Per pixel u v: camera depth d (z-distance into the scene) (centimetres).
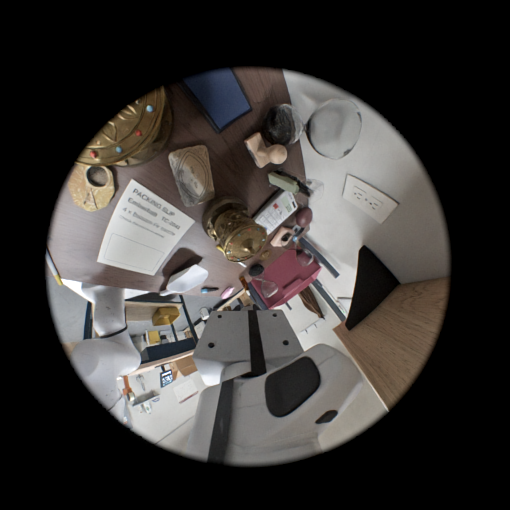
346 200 21.5
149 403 112.1
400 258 15.8
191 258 29.9
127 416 68.7
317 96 7.2
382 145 6.9
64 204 5.8
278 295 71.1
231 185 20.5
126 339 25.0
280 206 29.7
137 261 20.4
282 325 13.2
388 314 15.4
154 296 135.0
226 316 15.3
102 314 21.1
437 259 7.7
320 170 21.0
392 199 10.9
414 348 6.1
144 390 117.6
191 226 23.0
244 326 13.3
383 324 14.6
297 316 237.2
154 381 151.9
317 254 59.9
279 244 45.5
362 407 57.7
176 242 23.6
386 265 21.3
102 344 15.0
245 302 247.5
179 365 98.4
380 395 5.3
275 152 12.5
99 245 12.9
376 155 8.6
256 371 7.4
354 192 17.1
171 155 10.9
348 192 18.7
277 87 7.7
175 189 15.6
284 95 9.0
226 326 13.2
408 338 7.8
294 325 234.9
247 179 20.9
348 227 28.0
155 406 114.8
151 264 23.4
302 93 7.9
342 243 37.0
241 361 8.6
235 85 6.2
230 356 8.9
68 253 9.1
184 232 22.9
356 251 31.7
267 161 17.8
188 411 145.5
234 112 9.3
